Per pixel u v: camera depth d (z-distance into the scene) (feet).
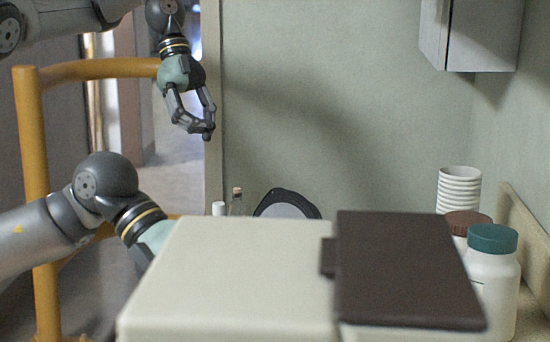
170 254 1.773
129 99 16.026
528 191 4.321
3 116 9.707
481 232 3.388
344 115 6.230
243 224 1.968
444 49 4.701
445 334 1.419
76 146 12.379
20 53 10.183
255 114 6.294
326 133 6.292
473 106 6.053
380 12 5.949
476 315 1.430
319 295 1.566
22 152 7.950
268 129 6.325
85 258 11.687
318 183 6.437
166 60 4.417
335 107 6.215
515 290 3.392
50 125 11.253
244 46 6.124
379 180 6.381
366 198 6.442
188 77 4.373
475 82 6.016
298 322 1.458
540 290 3.813
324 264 1.650
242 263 1.723
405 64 6.057
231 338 1.460
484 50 4.680
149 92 17.102
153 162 16.936
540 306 3.809
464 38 4.668
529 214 4.192
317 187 6.450
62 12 4.795
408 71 6.072
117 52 15.732
